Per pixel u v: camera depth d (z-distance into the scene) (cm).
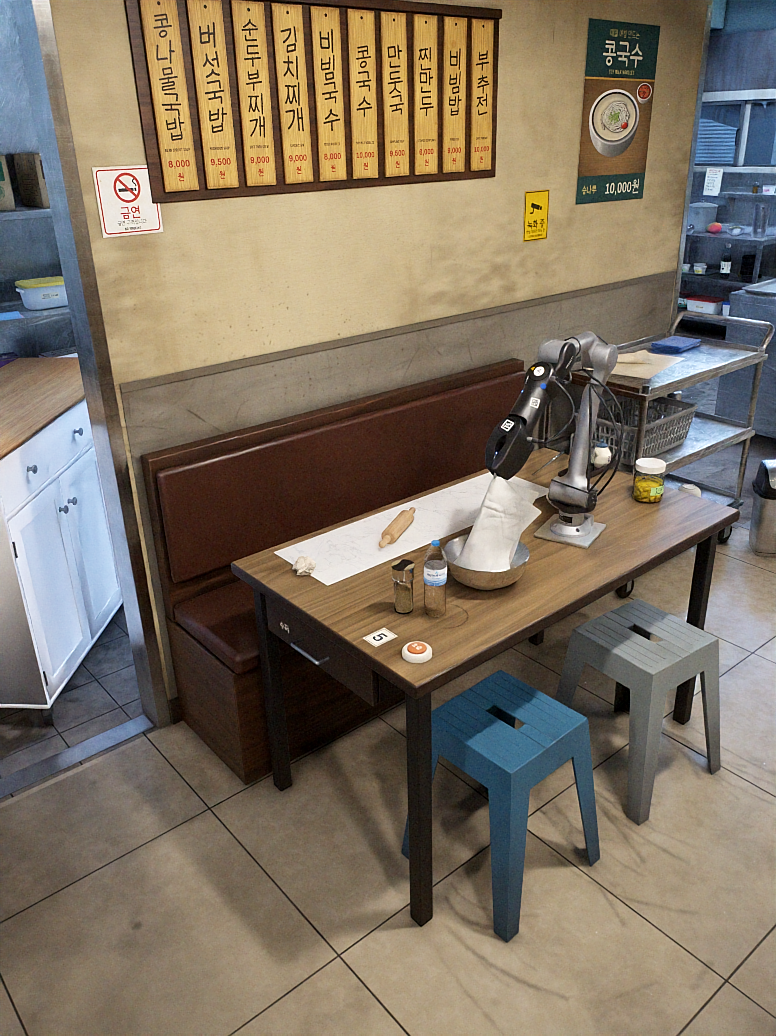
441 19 249.7
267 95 221.1
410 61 247.3
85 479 285.8
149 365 224.6
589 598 193.1
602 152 313.5
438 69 254.5
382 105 245.4
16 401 271.6
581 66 293.4
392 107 247.0
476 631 178.5
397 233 264.2
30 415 257.5
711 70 679.4
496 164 282.0
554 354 187.8
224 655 224.4
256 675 229.3
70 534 274.0
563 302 325.5
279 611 198.4
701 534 219.9
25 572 245.1
